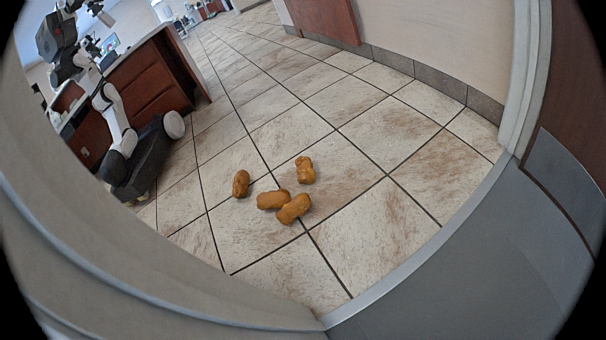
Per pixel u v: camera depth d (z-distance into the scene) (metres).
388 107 1.017
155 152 1.232
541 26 0.248
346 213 0.744
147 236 0.182
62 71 0.627
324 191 0.833
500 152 0.642
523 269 0.349
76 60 0.722
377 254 0.613
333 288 0.585
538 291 0.258
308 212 0.796
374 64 1.313
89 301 0.065
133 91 1.341
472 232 0.526
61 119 1.129
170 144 1.412
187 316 0.153
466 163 0.686
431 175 0.717
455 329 0.356
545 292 0.232
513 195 0.519
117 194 1.065
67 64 0.668
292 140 1.078
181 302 0.148
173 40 1.306
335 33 1.407
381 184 0.771
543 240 0.352
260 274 0.684
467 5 0.533
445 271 0.492
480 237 0.502
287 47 1.990
